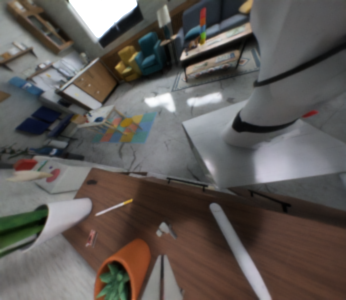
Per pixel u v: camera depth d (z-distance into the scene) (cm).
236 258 16.7
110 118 228.4
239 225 19.7
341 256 14.3
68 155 163.6
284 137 27.1
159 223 25.2
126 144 154.4
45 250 29.8
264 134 22.2
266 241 17.4
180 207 25.2
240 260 16.3
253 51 150.6
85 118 144.3
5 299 19.3
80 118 138.4
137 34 207.6
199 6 150.9
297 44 9.4
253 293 15.4
